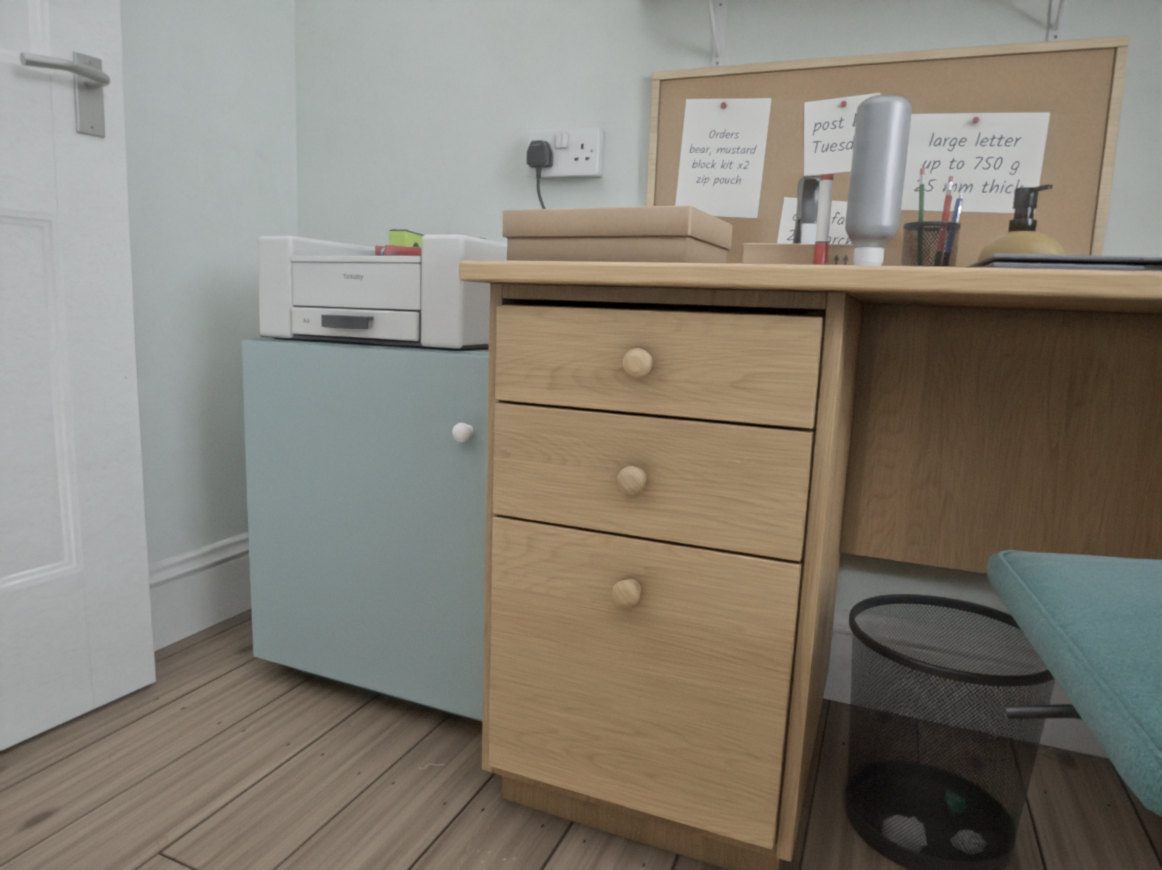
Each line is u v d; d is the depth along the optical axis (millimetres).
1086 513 1105
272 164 1622
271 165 1620
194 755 1117
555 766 949
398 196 1593
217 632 1535
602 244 856
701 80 1306
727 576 828
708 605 841
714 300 811
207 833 954
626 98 1376
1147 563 705
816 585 809
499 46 1459
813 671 882
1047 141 1121
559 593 913
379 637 1224
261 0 1548
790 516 792
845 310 781
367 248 1378
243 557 1628
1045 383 1104
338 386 1188
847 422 1069
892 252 1225
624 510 865
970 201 1171
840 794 1086
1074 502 1109
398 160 1582
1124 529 1089
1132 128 1089
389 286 1140
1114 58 1074
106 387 1178
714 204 1325
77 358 1133
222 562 1580
